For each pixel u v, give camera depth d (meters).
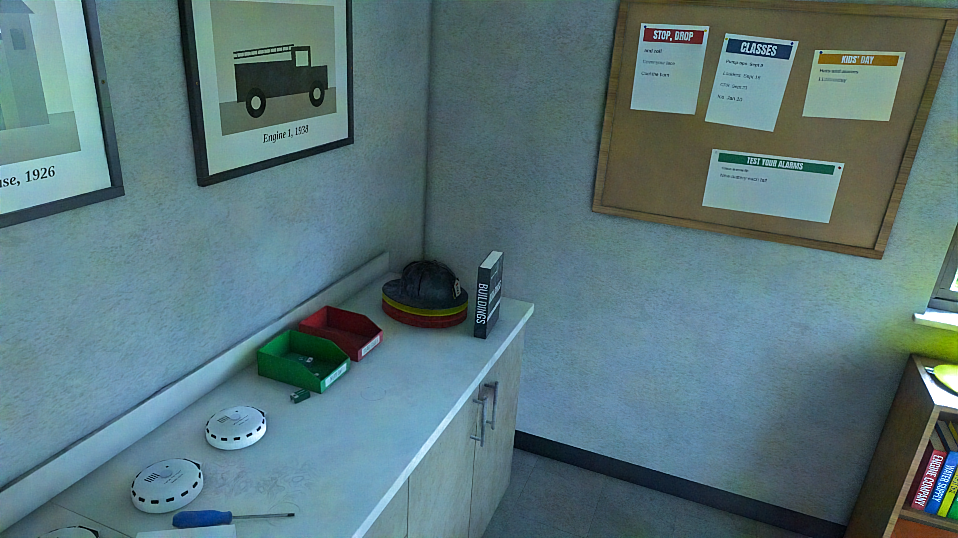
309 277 1.969
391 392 1.670
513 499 2.598
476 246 2.636
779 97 2.029
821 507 2.445
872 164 1.994
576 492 2.658
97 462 1.341
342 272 2.146
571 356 2.638
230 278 1.636
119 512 1.233
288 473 1.362
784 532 2.517
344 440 1.476
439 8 2.362
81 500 1.256
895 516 2.010
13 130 1.058
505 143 2.440
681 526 2.514
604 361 2.589
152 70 1.298
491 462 2.190
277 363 1.666
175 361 1.514
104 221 1.263
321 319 1.942
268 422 1.521
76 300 1.239
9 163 1.063
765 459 2.466
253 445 1.440
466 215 2.606
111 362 1.344
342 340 1.794
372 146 2.168
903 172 1.963
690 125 2.157
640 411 2.602
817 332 2.236
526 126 2.386
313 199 1.908
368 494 1.318
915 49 1.857
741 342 2.350
